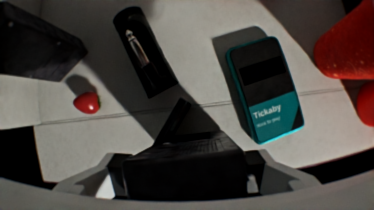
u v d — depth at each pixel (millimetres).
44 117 204
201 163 76
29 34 112
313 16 176
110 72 195
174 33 189
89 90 198
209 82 187
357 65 111
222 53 185
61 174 203
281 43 180
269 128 168
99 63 196
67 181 69
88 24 198
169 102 190
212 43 186
